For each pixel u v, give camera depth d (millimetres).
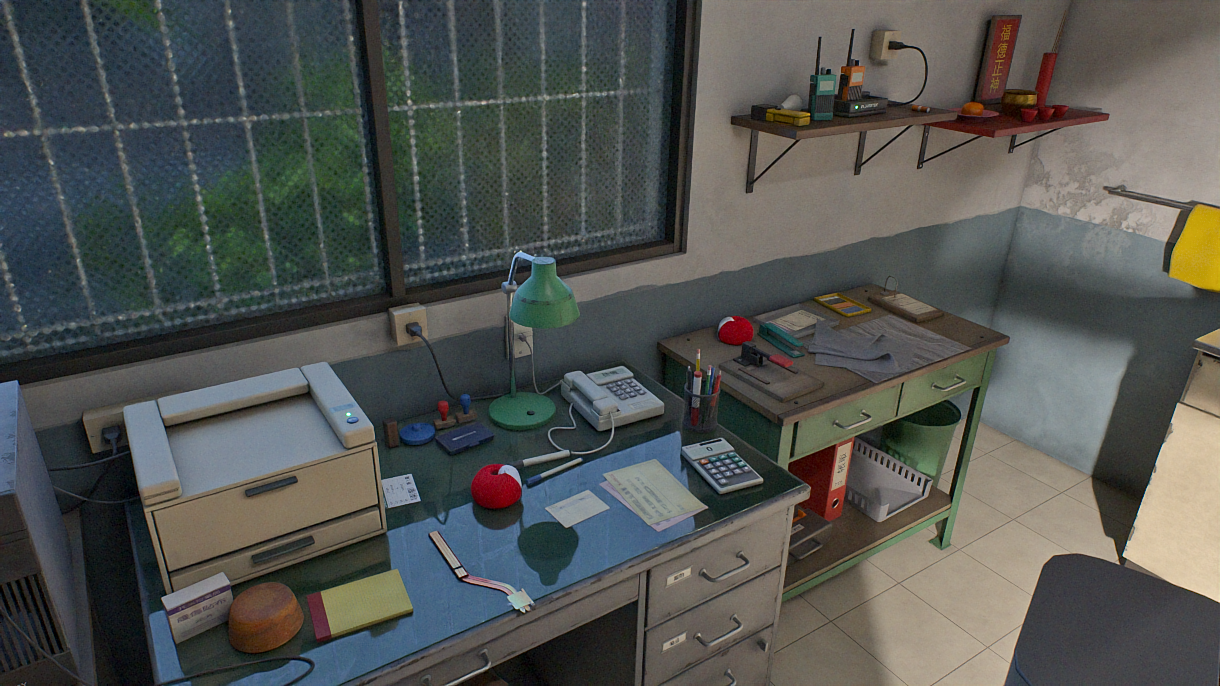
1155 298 2709
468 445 1754
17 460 1110
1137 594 810
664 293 2197
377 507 1482
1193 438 2242
